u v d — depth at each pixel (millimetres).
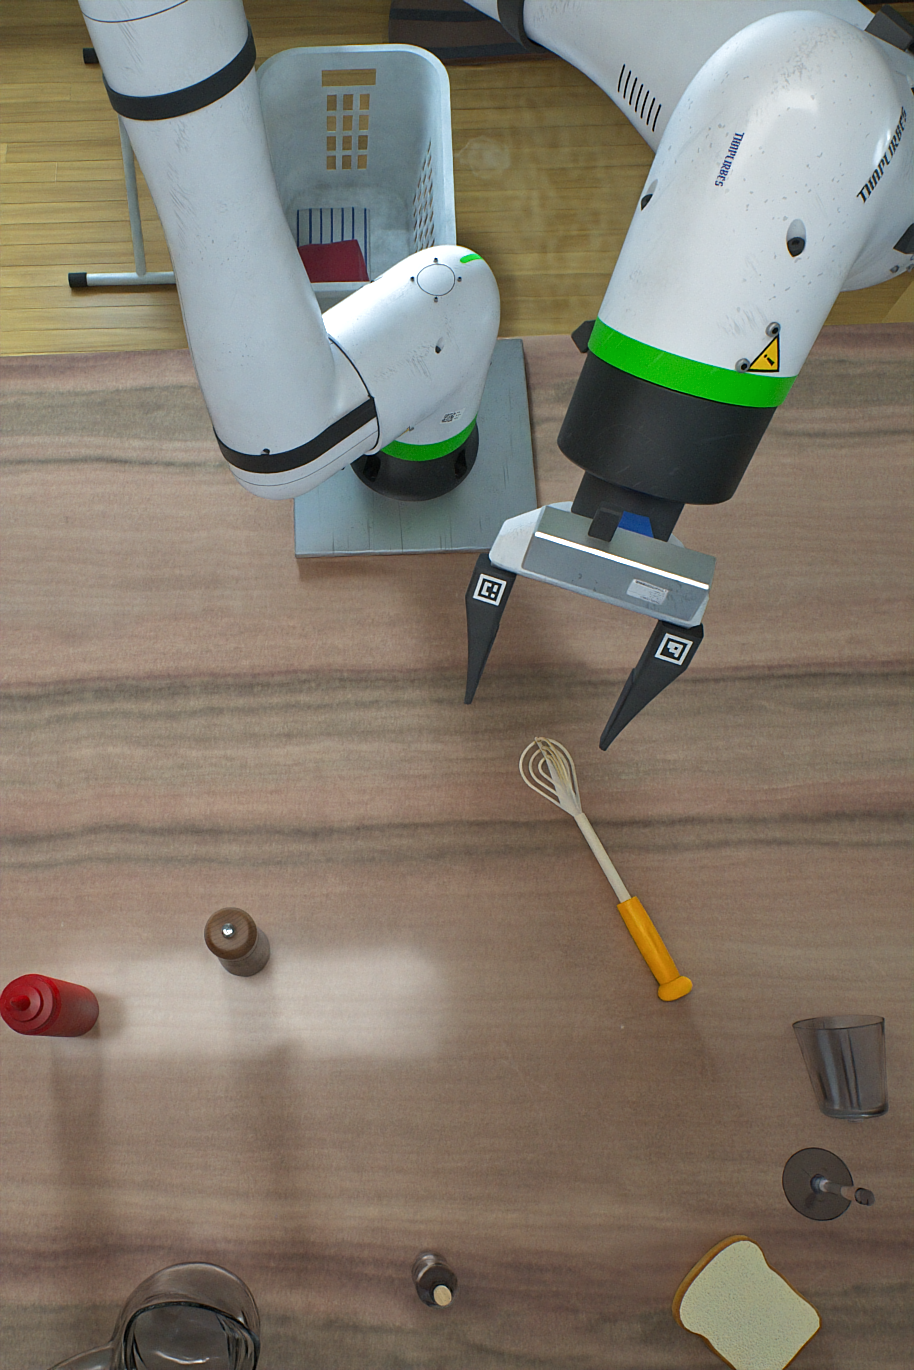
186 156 673
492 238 2117
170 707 1088
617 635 1092
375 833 1048
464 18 2248
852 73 386
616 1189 960
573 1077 986
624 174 2145
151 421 1171
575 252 2103
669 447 478
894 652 1078
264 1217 964
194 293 773
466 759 1064
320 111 2008
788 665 1078
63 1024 894
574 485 1135
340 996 1011
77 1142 985
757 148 403
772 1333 915
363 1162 973
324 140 2063
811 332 453
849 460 1133
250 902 1036
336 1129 981
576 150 2163
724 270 429
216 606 1114
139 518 1142
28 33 2285
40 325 2101
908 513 1115
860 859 1027
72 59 2264
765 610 1093
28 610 1120
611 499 523
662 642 573
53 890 1045
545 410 1159
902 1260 938
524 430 1142
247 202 712
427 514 1120
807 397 1153
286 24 2268
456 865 1038
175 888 1041
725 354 447
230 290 760
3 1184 978
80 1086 998
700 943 1012
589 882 1030
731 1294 924
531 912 1024
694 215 426
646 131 559
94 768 1074
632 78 544
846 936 1009
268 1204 967
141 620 1113
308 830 1051
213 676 1094
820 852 1030
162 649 1104
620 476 495
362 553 1116
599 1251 948
